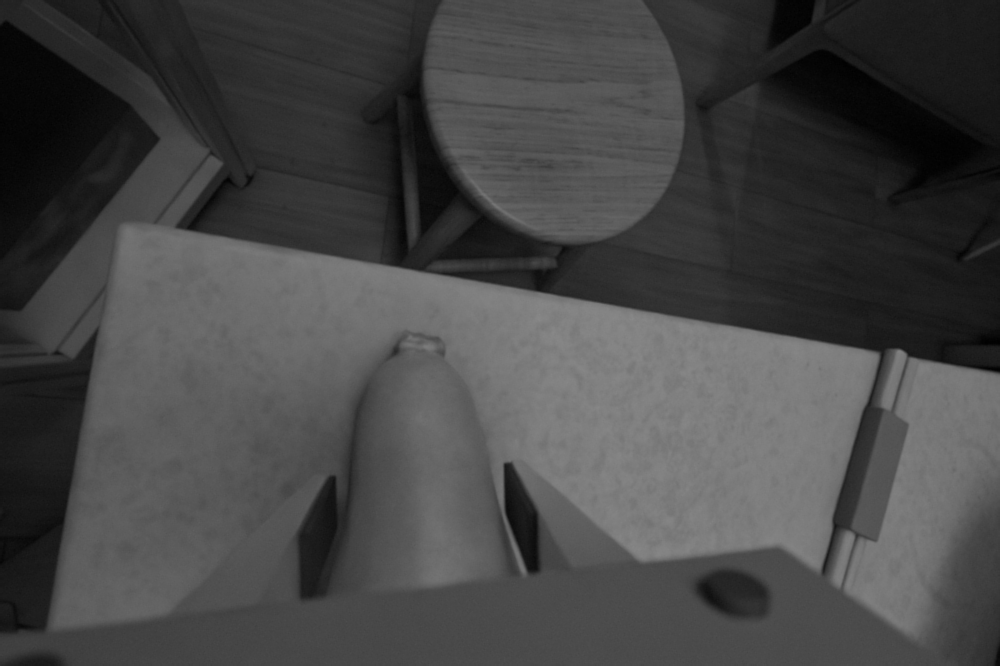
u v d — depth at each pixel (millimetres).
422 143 900
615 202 512
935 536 225
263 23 818
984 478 238
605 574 55
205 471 130
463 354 154
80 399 720
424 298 151
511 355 159
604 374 171
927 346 1345
